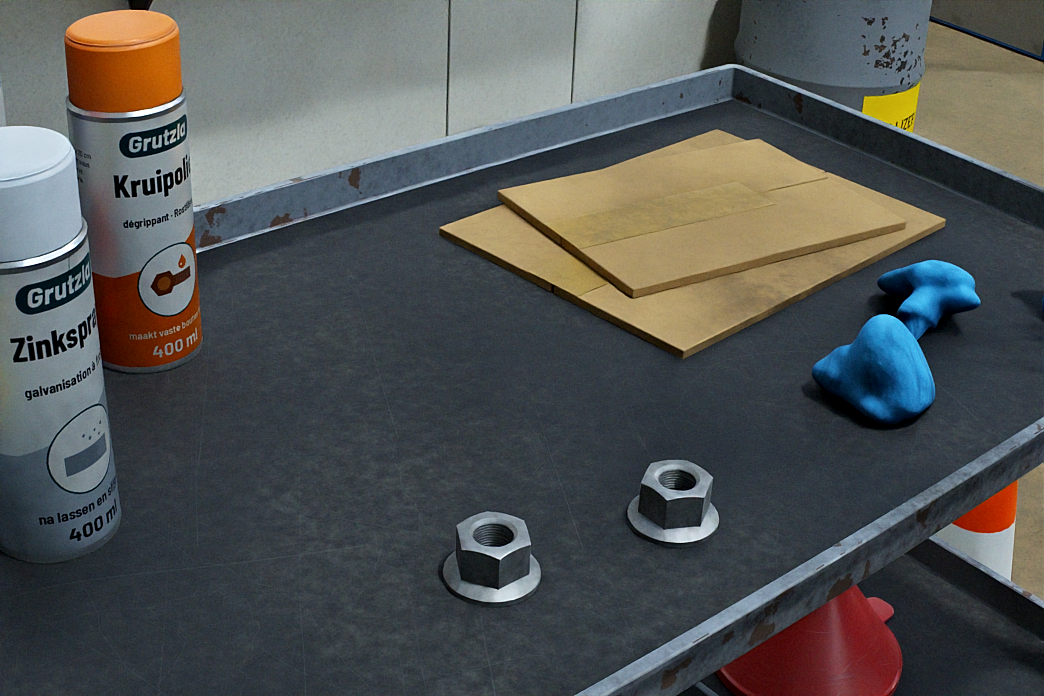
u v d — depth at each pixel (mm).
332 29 2369
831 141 1188
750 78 1244
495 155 1115
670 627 658
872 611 1119
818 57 2717
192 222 820
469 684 622
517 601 670
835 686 1078
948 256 1007
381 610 662
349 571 685
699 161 1103
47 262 609
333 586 675
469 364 855
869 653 1093
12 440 643
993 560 1644
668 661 599
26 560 678
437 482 751
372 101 2486
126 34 746
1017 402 839
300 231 1002
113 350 826
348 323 892
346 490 742
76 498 669
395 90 2508
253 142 2362
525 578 676
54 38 2052
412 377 840
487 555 660
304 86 2381
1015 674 1127
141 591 665
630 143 1163
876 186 1110
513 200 1027
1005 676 1125
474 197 1061
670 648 603
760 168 1096
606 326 900
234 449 770
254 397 815
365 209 1037
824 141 1187
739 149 1128
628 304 914
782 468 772
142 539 699
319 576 681
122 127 756
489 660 635
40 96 2077
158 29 754
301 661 630
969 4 4423
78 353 641
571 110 1148
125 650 629
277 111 2367
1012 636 1168
